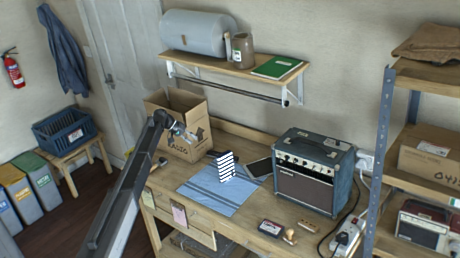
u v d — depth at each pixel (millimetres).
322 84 1812
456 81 1086
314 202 1704
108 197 1300
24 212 3126
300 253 1554
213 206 1837
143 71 2694
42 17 2864
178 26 1917
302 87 1887
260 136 2200
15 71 3022
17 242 3046
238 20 1941
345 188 1665
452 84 1074
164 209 2182
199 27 1837
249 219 1741
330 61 1727
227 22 1863
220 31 1836
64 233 3068
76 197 3425
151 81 2692
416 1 1389
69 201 3390
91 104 3449
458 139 1299
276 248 1602
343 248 1511
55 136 3128
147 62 2612
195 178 2029
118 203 1269
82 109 3619
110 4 2566
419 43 1248
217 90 2297
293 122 2042
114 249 1145
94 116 3530
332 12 1609
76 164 3778
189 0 2085
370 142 1801
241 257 2366
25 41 3118
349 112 1794
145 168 1474
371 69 1623
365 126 1776
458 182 1237
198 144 2123
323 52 1727
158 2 2221
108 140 3591
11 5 2968
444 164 1241
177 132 1839
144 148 1553
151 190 2160
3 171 3106
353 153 1625
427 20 1397
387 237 1594
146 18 2387
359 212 1700
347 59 1670
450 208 1707
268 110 2114
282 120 2085
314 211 1736
